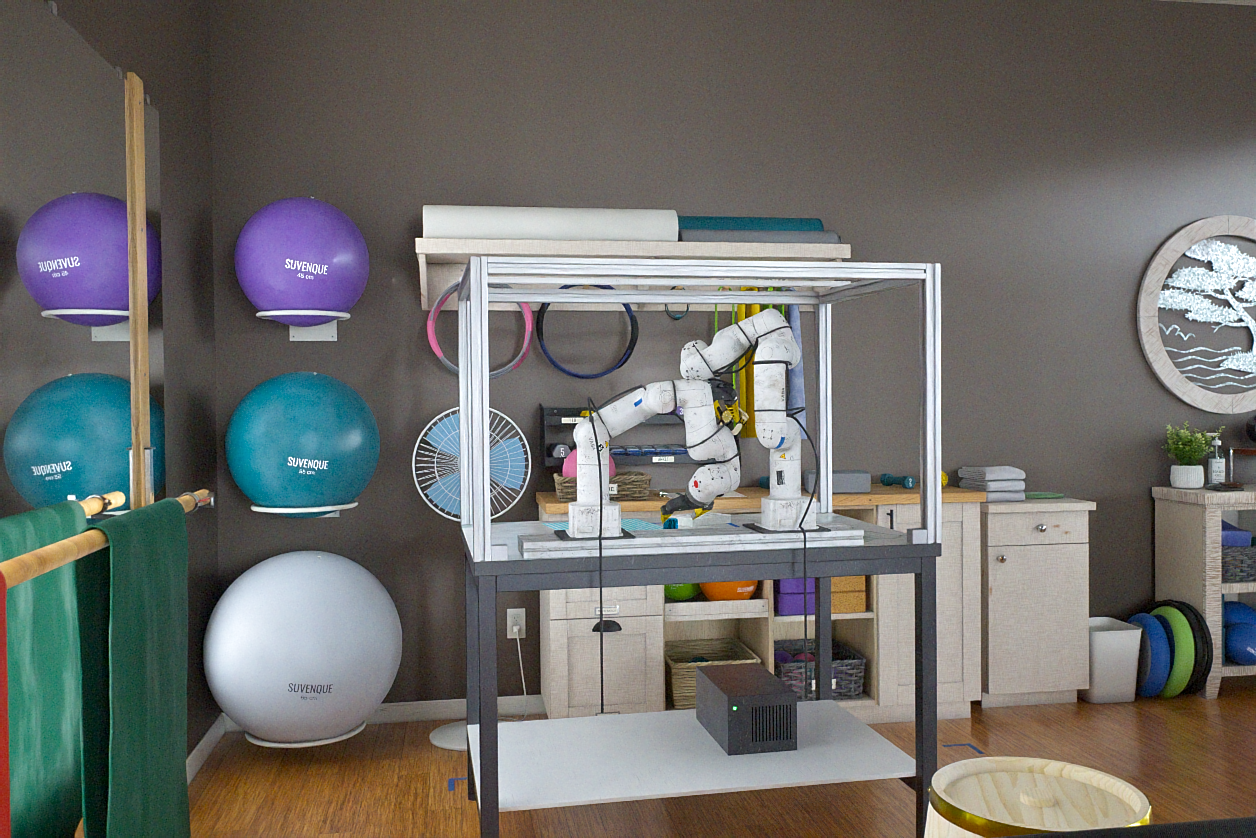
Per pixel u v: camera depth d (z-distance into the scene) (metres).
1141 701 4.256
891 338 4.391
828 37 4.325
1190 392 4.591
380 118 4.040
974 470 4.248
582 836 3.003
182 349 3.485
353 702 3.496
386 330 4.057
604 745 3.064
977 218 4.445
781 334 2.746
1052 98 4.491
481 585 2.551
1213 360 4.618
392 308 4.059
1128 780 3.396
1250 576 4.343
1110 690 4.228
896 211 4.386
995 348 4.468
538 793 2.699
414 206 4.066
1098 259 4.538
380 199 4.045
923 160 4.401
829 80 4.329
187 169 3.584
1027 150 4.476
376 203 4.043
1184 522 4.385
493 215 3.792
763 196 4.292
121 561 2.280
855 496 3.874
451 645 4.117
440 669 4.112
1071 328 4.523
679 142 4.231
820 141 4.327
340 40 4.012
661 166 4.221
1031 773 2.030
